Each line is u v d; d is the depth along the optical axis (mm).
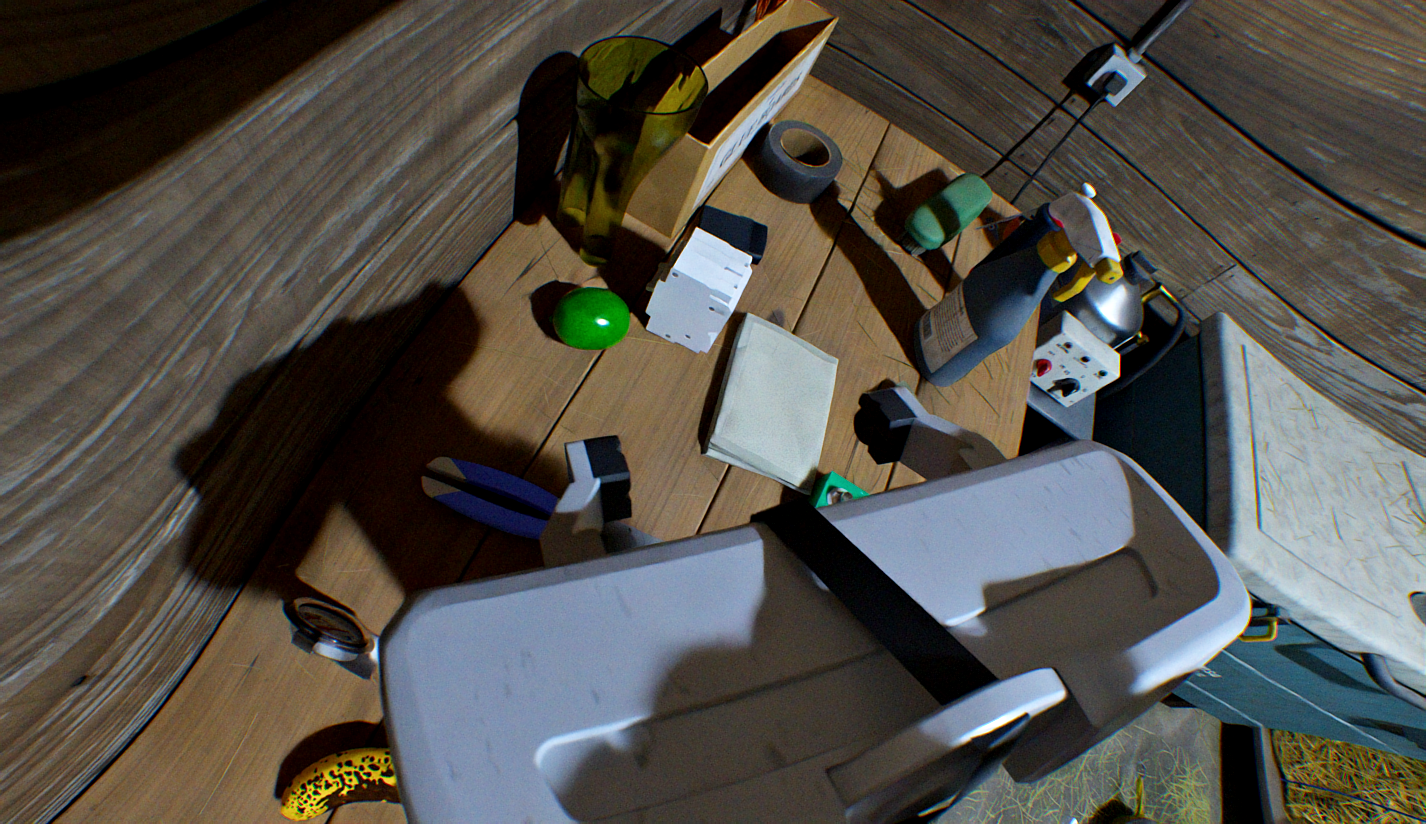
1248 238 1157
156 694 337
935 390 643
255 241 252
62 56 151
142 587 280
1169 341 1161
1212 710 1462
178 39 171
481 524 462
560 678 106
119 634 280
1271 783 1501
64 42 150
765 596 122
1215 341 1118
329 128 257
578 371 532
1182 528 134
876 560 130
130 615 281
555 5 385
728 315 505
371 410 466
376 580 423
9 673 245
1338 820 1403
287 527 413
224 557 353
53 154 158
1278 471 977
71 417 200
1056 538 137
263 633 381
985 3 1044
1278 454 999
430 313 513
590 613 117
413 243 414
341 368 407
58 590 234
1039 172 1318
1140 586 129
